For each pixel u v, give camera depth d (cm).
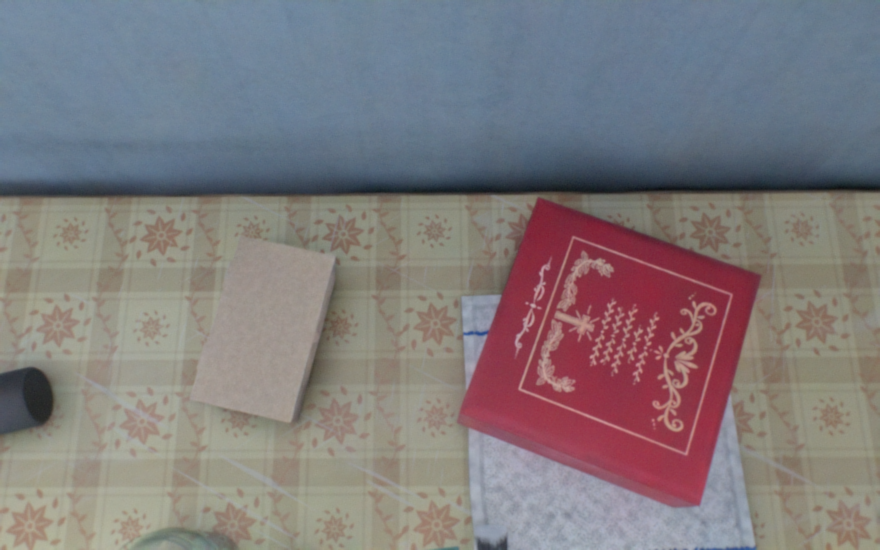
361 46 58.0
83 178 79.9
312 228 77.3
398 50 58.5
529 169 78.3
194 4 53.3
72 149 73.8
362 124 69.3
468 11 54.1
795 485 69.6
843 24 55.6
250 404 66.6
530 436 63.5
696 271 67.1
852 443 70.6
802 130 70.6
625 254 67.6
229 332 68.4
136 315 74.8
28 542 68.8
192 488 70.0
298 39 57.2
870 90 64.1
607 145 73.3
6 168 77.6
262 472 70.4
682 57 59.5
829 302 74.5
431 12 54.2
